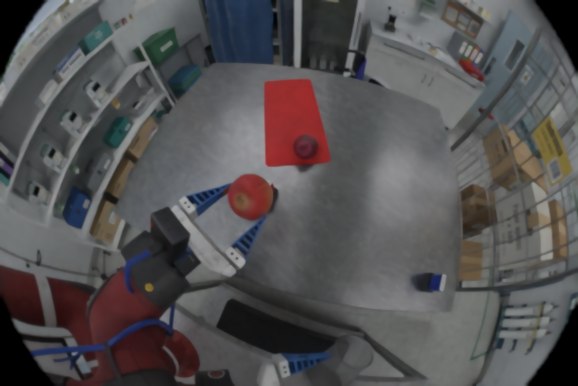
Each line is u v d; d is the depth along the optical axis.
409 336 1.030
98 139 1.153
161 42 1.185
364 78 1.386
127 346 0.088
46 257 0.563
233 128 0.651
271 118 0.664
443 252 0.454
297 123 0.652
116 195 1.239
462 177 1.617
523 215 0.305
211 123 0.667
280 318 1.048
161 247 0.147
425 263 0.446
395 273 0.443
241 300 1.096
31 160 0.404
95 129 1.084
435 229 0.487
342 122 0.657
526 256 0.244
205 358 0.398
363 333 1.005
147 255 0.134
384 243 0.480
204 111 0.698
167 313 0.455
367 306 0.411
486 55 1.027
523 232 0.289
